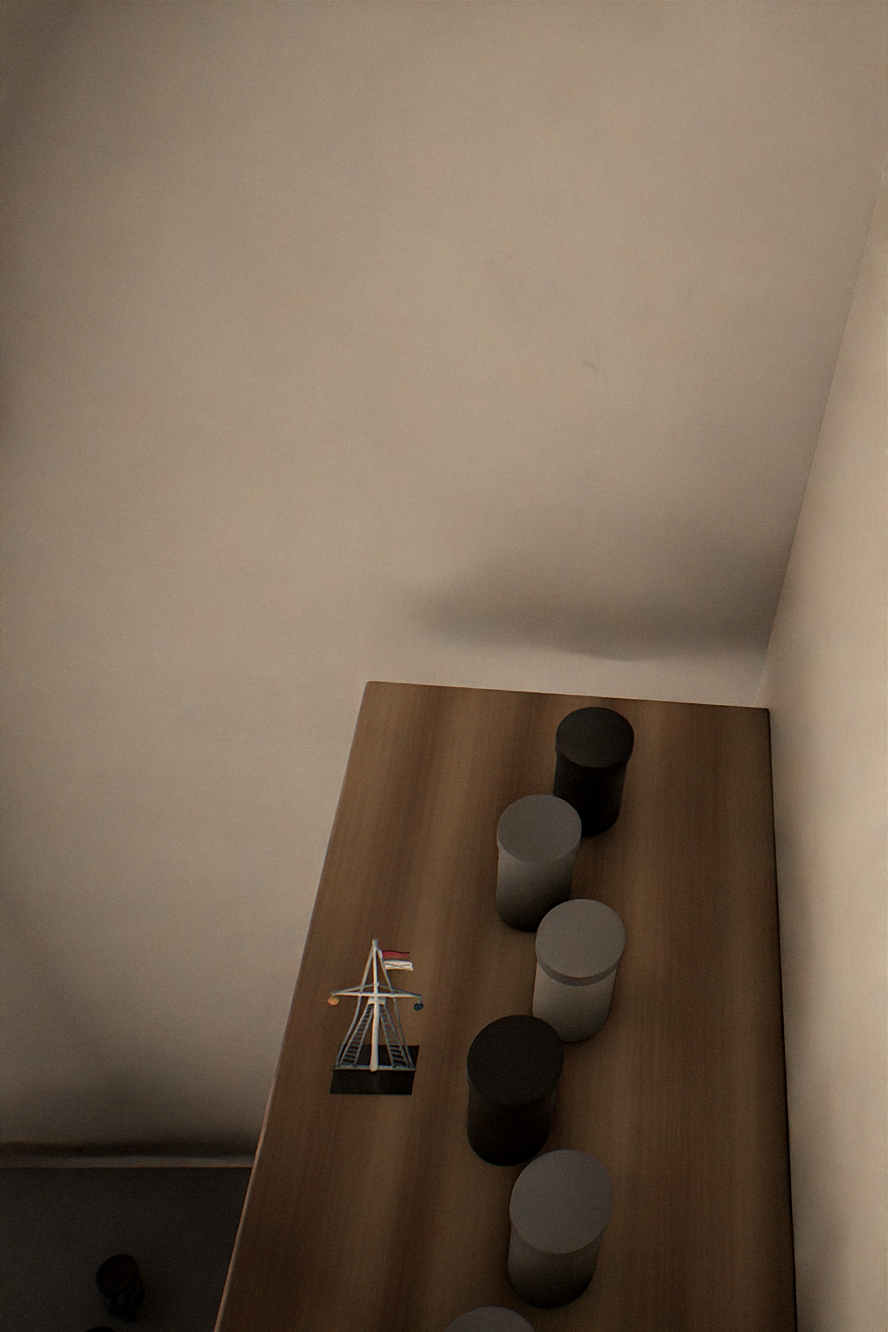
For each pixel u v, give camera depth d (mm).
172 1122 1040
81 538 659
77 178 539
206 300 581
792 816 630
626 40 524
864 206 581
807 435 660
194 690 735
